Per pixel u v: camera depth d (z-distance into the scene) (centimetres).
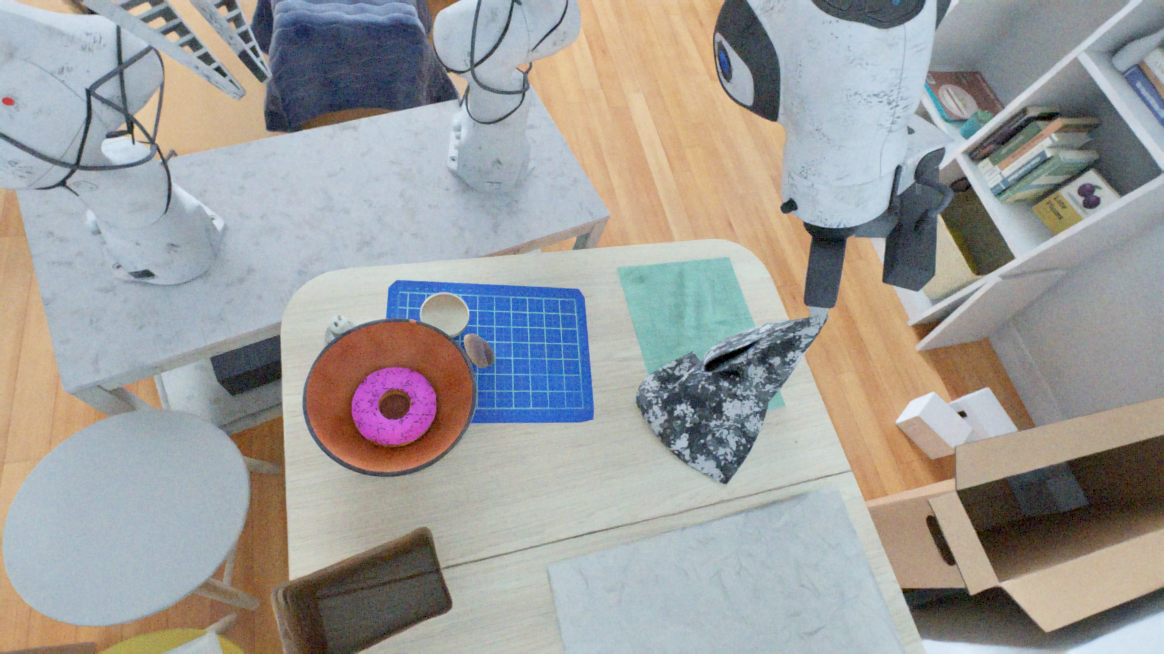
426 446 72.4
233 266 98.9
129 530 87.9
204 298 95.5
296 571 66.0
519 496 75.2
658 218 196.7
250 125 175.8
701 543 77.3
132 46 69.9
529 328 85.8
